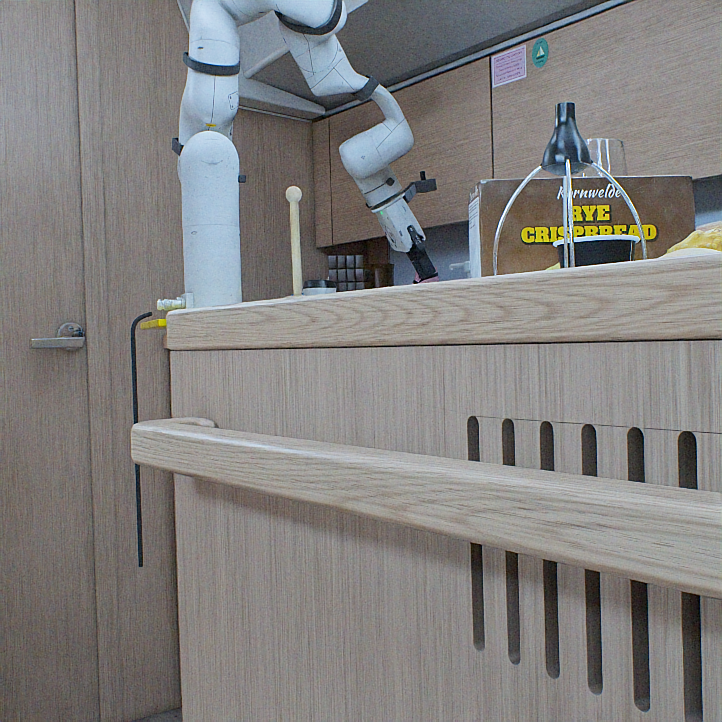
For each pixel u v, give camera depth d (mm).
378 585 533
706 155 1532
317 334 571
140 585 2193
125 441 2172
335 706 574
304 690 603
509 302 436
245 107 2362
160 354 2225
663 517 300
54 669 2072
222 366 681
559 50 1780
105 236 2137
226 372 676
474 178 1984
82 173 2104
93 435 2117
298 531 603
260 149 2393
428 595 497
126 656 2172
